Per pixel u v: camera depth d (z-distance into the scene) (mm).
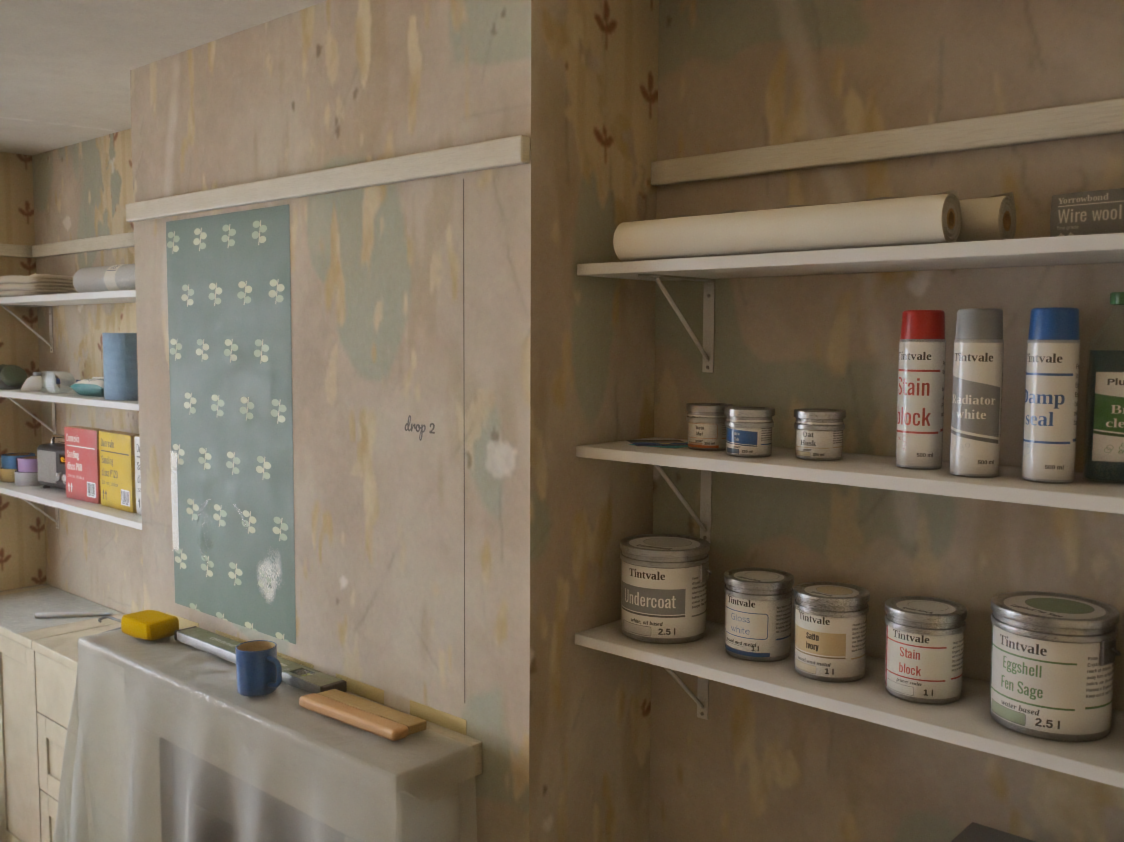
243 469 2388
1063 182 1518
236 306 2370
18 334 3902
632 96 1932
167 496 2635
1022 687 1407
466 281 1862
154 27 2275
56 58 2533
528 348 1769
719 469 1657
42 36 2347
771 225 1560
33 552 3986
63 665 3136
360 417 2089
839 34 1737
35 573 3996
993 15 1571
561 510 1849
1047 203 1535
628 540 1907
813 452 1644
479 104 1816
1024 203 1556
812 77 1774
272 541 2325
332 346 2138
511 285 1788
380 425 2047
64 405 3833
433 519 1957
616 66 1893
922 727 1456
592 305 1881
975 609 1638
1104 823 1529
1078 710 1379
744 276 1838
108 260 3536
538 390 1787
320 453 2186
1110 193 1373
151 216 2566
